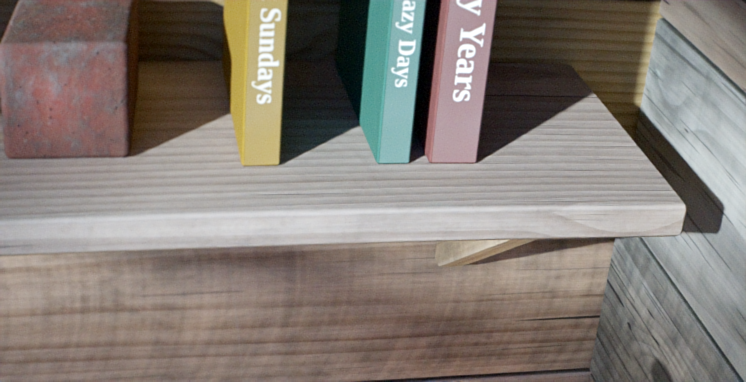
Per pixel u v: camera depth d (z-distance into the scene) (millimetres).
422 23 568
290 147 605
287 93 664
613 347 870
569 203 598
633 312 832
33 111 539
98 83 542
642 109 802
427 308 848
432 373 882
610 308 873
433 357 874
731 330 695
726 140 690
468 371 891
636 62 791
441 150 609
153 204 535
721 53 690
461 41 579
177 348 801
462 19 573
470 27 576
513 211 587
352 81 655
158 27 675
